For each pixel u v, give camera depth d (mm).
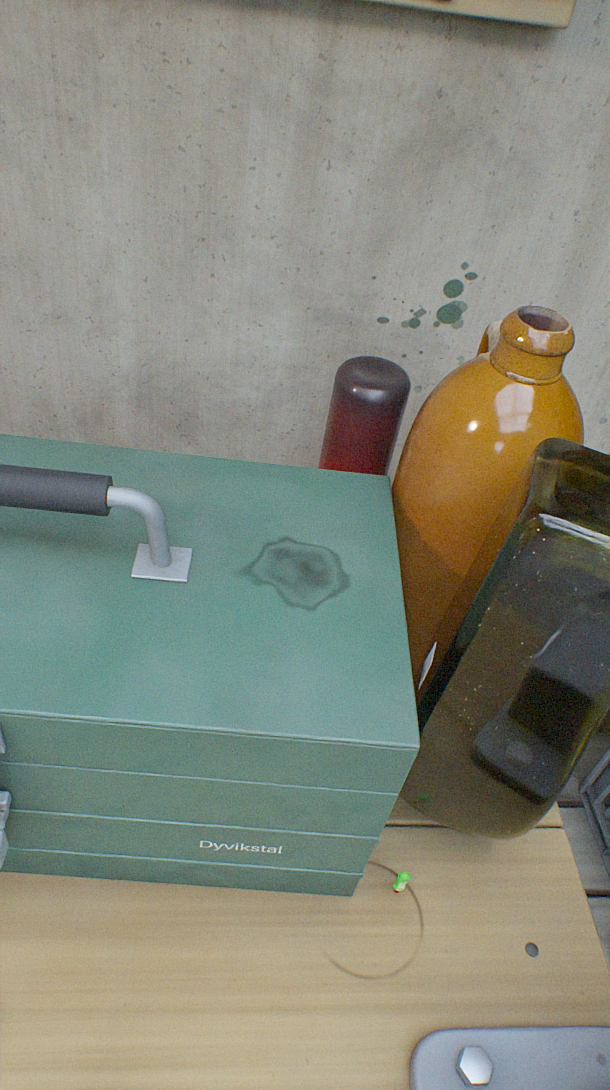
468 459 398
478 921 441
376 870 455
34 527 392
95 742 329
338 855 403
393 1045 391
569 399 397
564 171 485
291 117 456
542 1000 414
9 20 416
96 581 370
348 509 432
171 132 459
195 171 475
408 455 435
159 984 398
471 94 451
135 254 511
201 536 402
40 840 399
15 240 501
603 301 550
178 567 381
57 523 396
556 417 390
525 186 490
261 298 537
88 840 398
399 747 325
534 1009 411
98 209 489
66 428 609
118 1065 371
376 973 414
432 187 488
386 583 393
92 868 423
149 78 439
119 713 319
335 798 359
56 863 419
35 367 569
